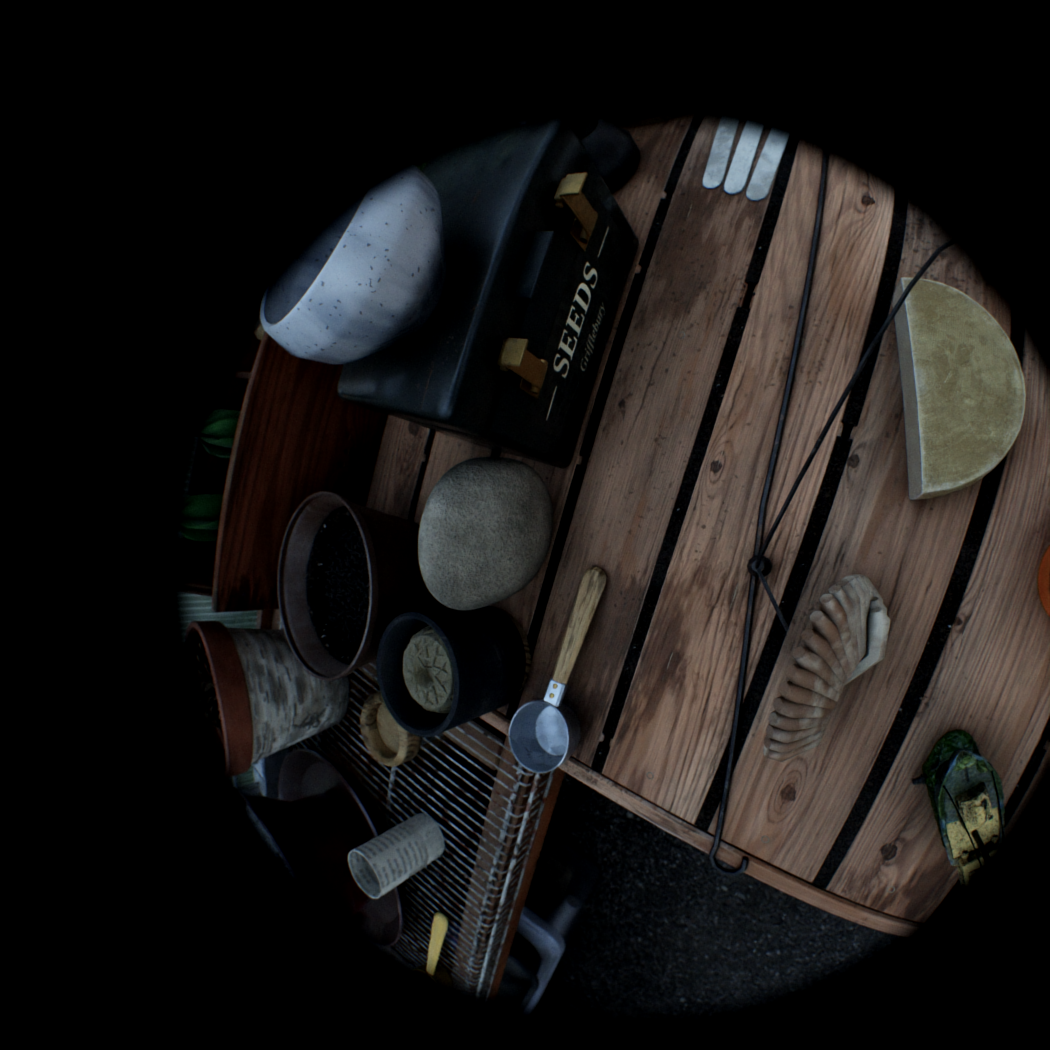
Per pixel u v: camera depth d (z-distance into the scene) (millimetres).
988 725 222
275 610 590
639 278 316
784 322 272
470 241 212
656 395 309
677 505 303
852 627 210
